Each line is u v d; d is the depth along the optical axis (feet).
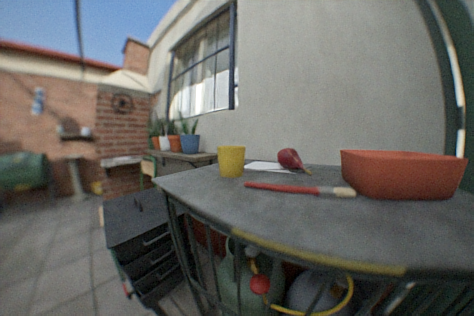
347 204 0.421
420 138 0.672
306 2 1.139
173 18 3.031
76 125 4.036
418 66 0.577
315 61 1.259
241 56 1.843
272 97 1.631
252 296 0.825
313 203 0.480
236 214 0.440
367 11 0.749
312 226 0.334
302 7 1.189
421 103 0.629
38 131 2.338
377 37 0.779
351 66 1.033
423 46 0.482
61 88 3.058
